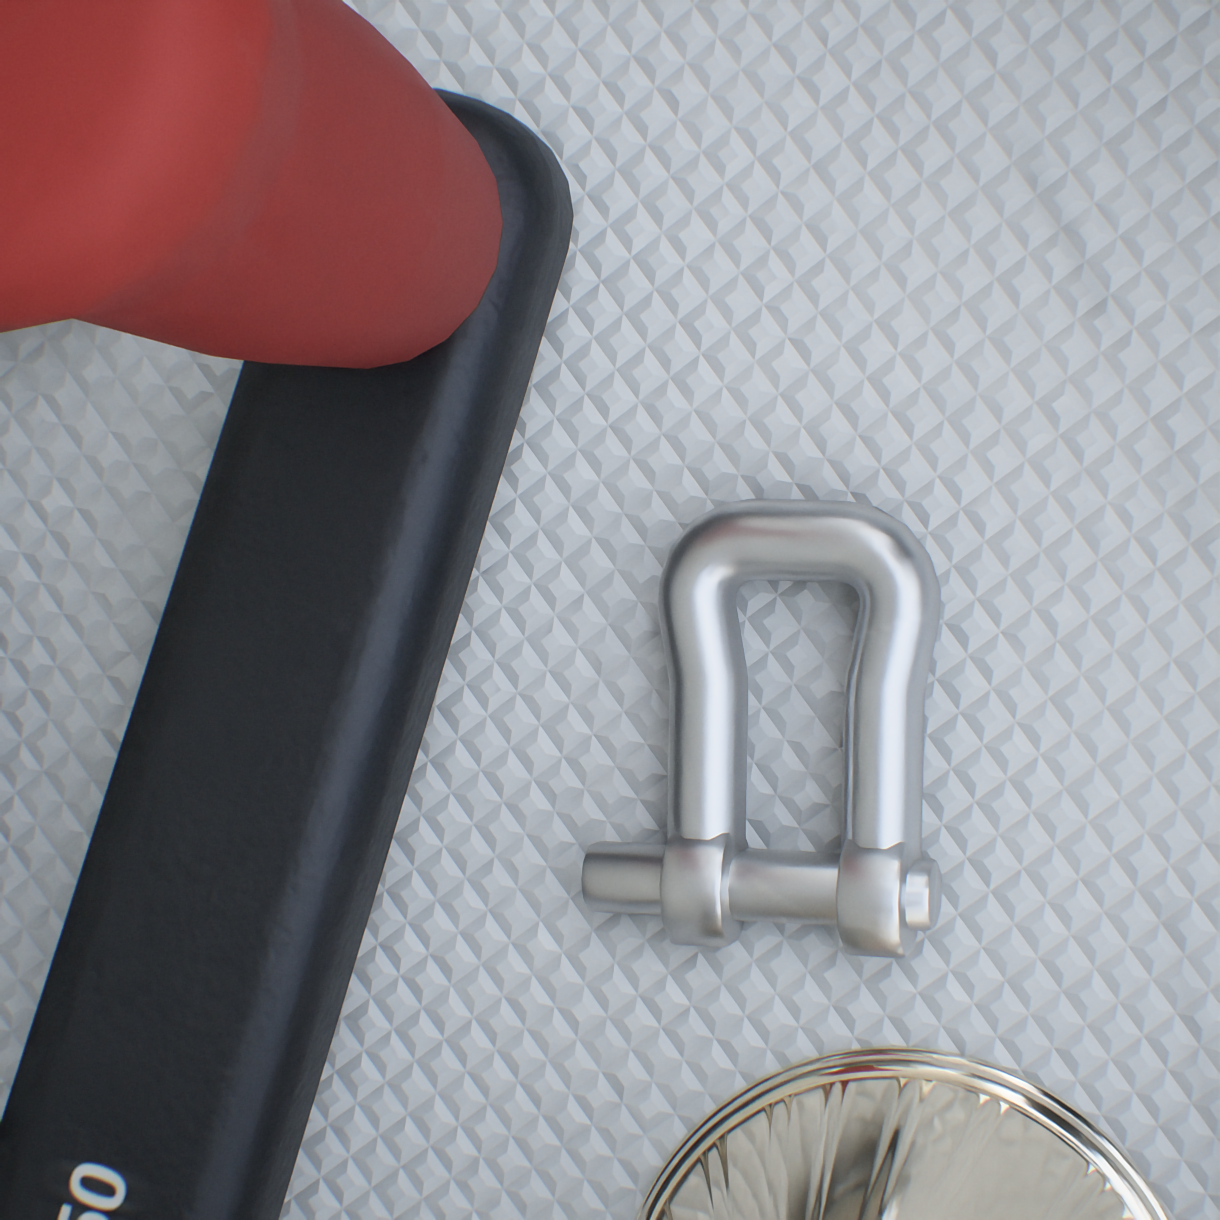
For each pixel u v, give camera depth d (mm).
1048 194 344
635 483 357
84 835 376
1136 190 342
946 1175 337
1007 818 349
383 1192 369
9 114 238
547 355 359
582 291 357
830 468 352
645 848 351
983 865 350
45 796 377
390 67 292
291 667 341
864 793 342
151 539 372
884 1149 340
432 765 365
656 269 355
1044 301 345
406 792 366
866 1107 346
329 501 341
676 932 348
